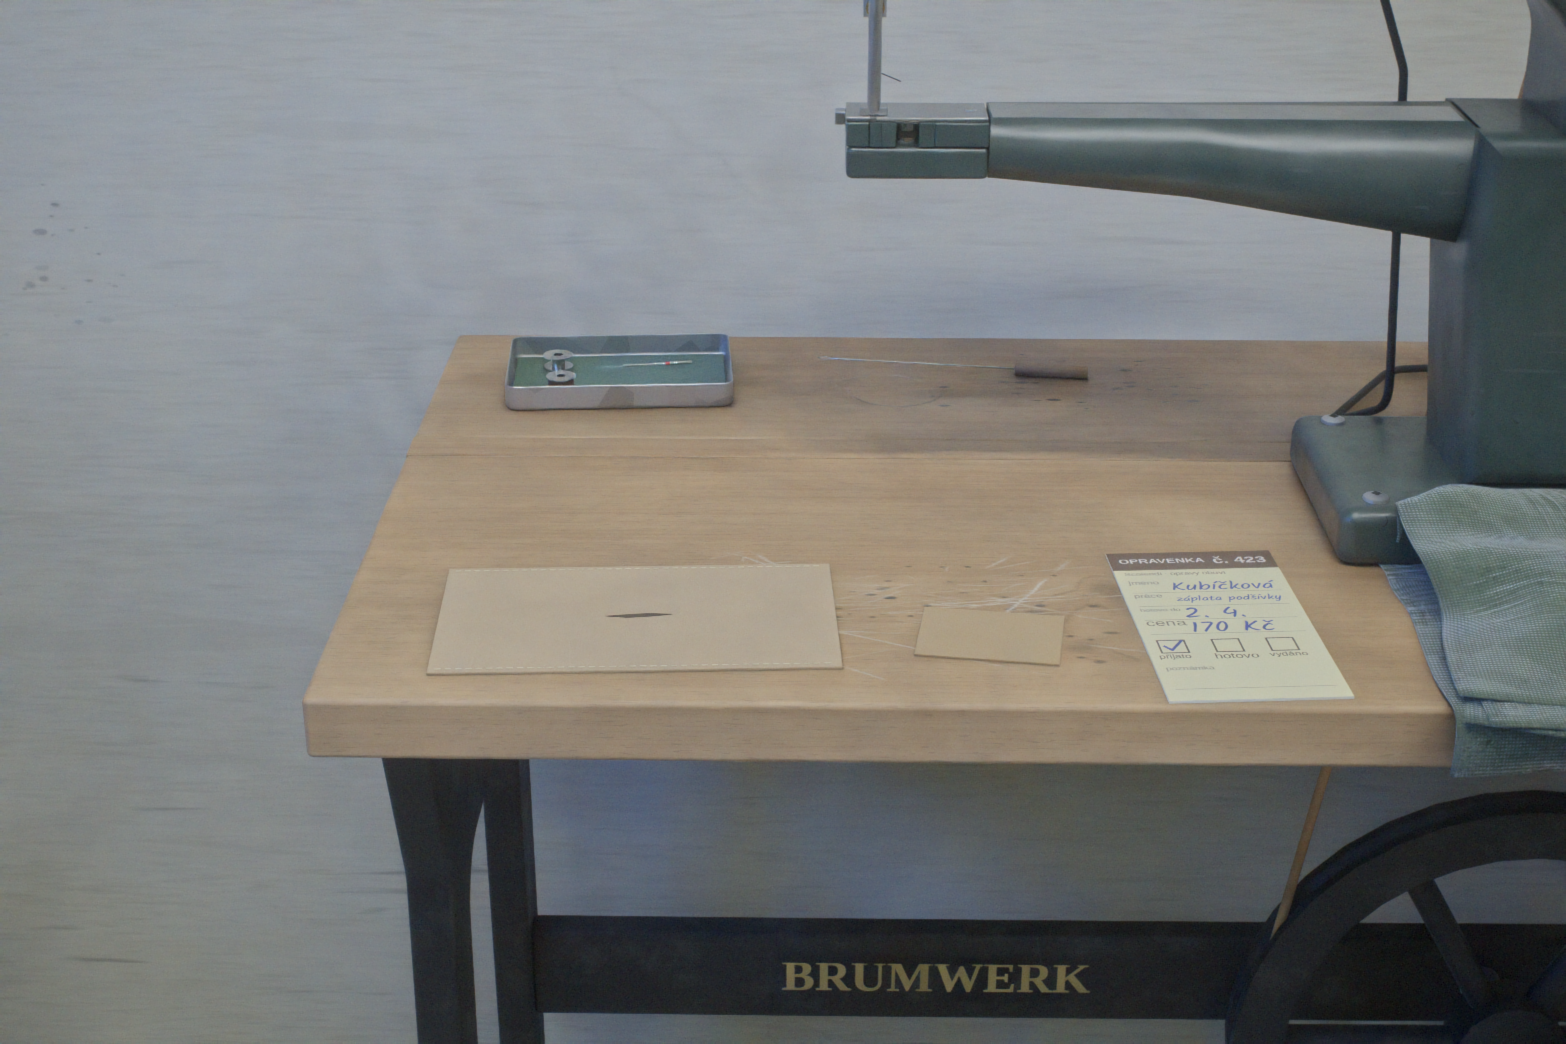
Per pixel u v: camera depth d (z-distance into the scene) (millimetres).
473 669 943
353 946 1528
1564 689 913
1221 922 1362
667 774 1470
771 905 1509
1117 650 962
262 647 1438
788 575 1026
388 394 1368
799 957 1358
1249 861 1489
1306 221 1315
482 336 1320
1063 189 1310
